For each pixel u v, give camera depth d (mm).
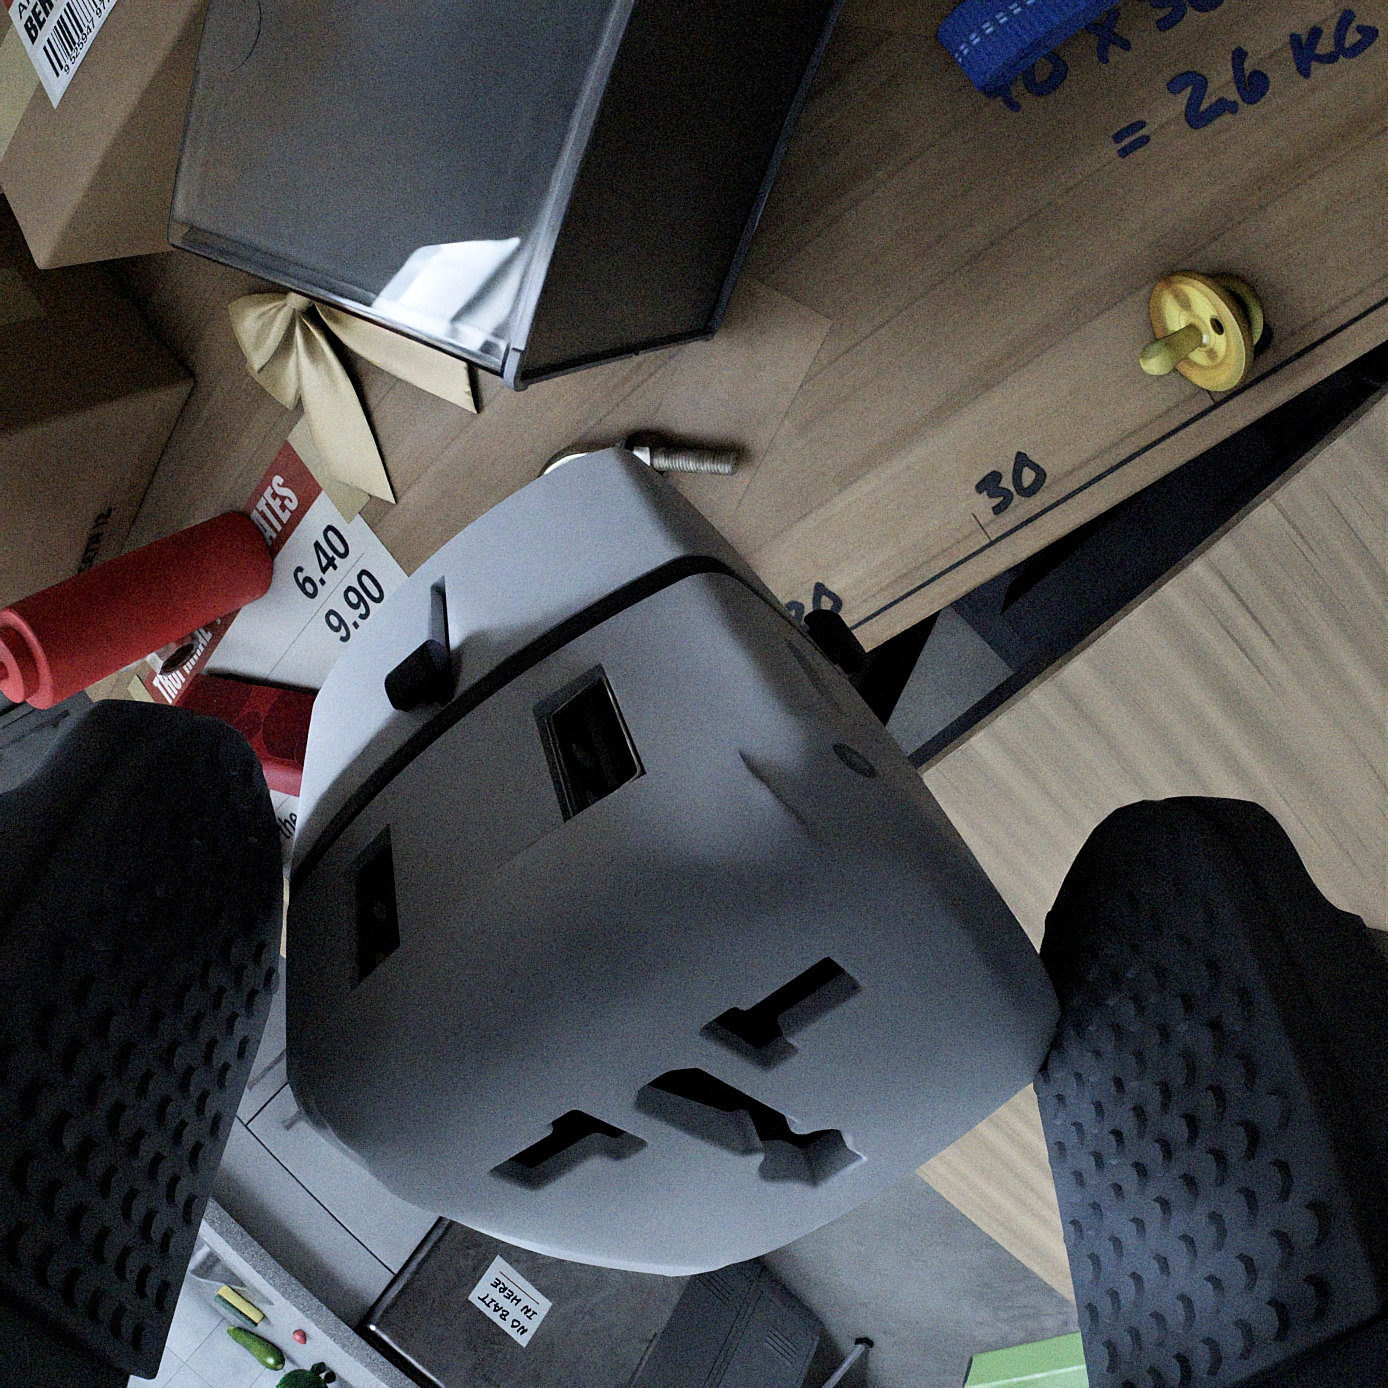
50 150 310
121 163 315
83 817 56
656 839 58
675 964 60
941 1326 2068
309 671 536
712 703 64
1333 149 229
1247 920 58
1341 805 343
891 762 69
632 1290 1731
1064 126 266
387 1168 66
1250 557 321
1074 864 86
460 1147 66
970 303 308
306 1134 1478
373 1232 1469
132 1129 57
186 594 454
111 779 59
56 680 388
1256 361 274
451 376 405
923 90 279
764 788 58
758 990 64
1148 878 71
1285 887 60
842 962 65
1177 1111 61
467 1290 1494
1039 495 329
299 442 463
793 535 377
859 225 311
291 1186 1409
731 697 63
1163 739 368
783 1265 2192
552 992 60
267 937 86
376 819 77
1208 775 365
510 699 75
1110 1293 63
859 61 283
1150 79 246
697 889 58
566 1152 73
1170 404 294
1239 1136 52
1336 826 347
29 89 300
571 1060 63
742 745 60
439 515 446
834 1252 2077
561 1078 64
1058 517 329
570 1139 74
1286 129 233
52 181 317
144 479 518
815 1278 2167
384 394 429
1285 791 352
